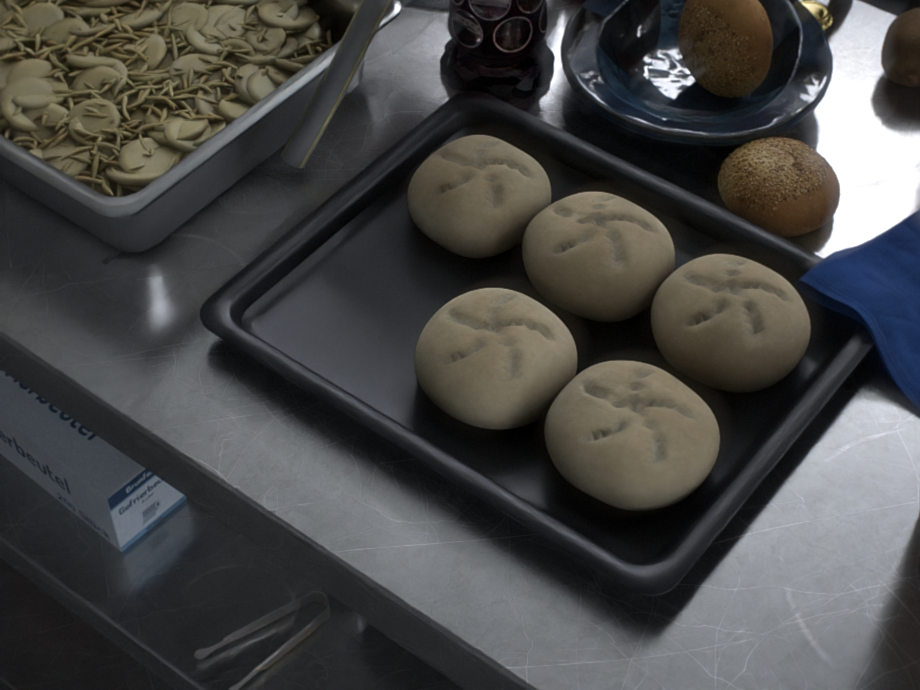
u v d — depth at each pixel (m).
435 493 0.892
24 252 1.018
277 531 0.887
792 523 0.876
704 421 0.879
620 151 1.077
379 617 0.871
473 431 0.917
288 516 0.882
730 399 0.931
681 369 0.930
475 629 0.834
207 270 1.006
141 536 1.314
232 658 1.238
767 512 0.881
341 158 1.074
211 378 0.948
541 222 0.973
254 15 1.111
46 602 1.651
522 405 0.897
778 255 0.987
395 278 0.997
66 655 1.610
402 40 1.157
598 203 0.973
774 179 1.008
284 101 1.015
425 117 1.101
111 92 1.053
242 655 1.240
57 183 0.964
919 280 0.993
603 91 1.063
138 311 0.984
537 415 0.907
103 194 0.997
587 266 0.946
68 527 1.320
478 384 0.896
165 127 1.020
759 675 0.815
